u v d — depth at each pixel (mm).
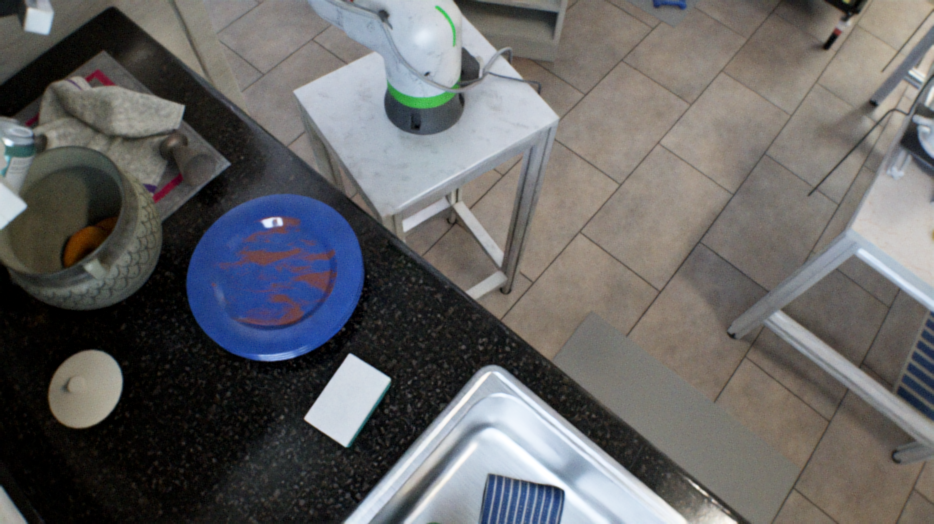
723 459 1702
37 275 706
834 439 1737
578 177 2109
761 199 2093
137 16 1259
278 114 2199
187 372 863
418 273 938
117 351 872
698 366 1829
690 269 1969
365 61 1191
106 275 749
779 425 1754
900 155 1278
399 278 934
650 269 1965
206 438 824
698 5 2507
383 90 1160
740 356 1845
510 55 1239
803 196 2104
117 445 814
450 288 929
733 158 2164
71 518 749
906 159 1274
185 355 873
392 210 1048
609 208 2059
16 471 721
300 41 2357
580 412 853
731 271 1969
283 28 2387
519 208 1457
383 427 838
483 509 963
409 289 927
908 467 1700
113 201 894
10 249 742
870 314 1914
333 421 810
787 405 1780
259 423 835
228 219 917
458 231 2008
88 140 1013
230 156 1023
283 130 2168
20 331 880
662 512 793
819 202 2095
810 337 1640
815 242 2025
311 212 927
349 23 969
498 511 963
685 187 2104
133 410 836
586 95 2269
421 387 863
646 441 841
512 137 1119
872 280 1968
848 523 1632
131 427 826
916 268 1191
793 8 2530
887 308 1924
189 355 874
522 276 1944
